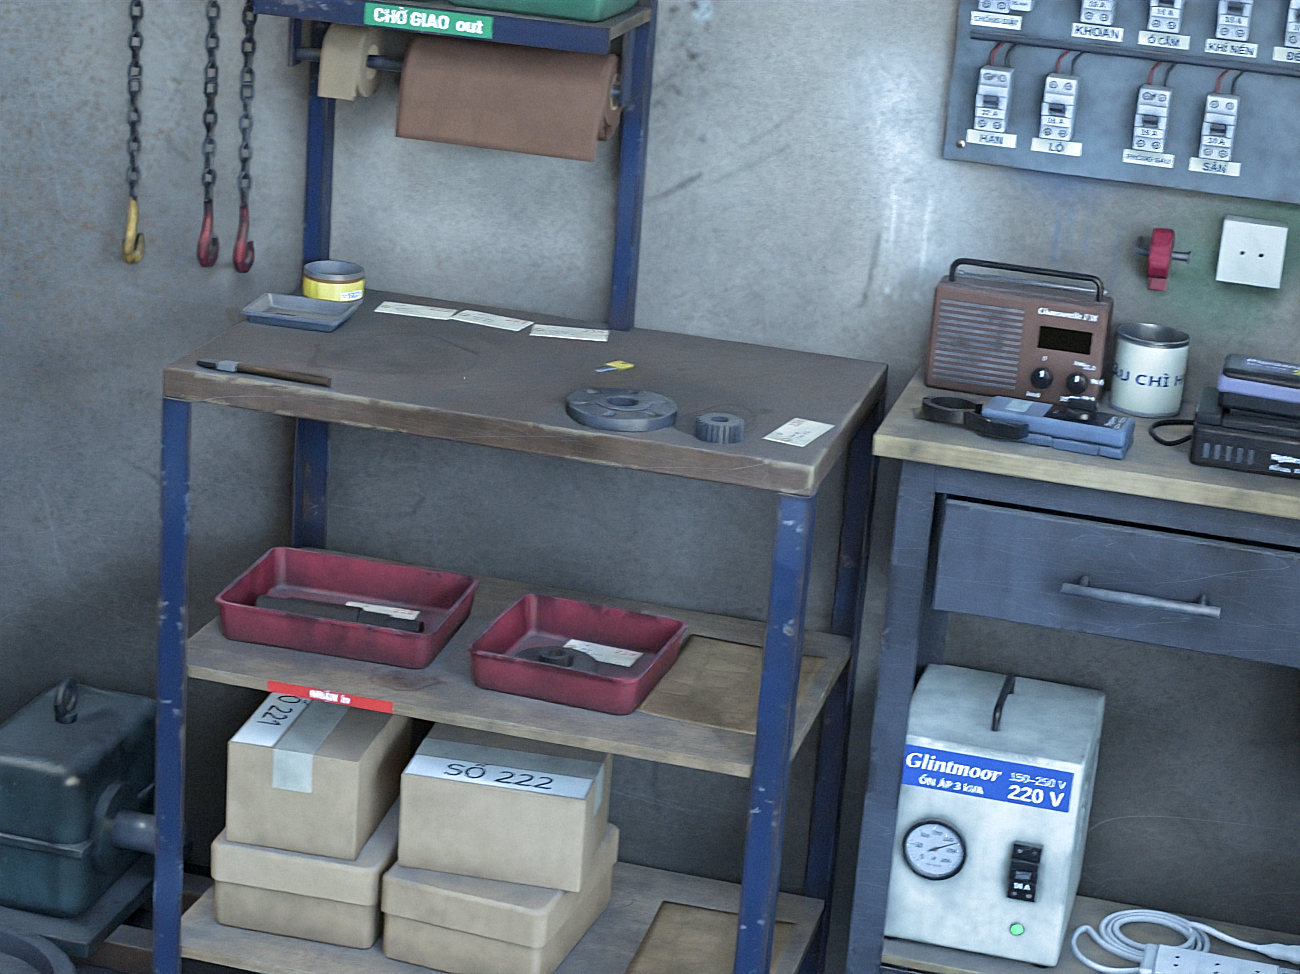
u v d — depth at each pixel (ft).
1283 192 10.035
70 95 11.266
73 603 11.975
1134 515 9.640
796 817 11.365
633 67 10.424
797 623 9.470
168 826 10.387
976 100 10.096
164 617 10.123
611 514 11.183
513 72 10.172
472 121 10.218
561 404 9.751
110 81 11.200
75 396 11.671
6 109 11.360
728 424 9.450
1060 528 9.662
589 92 10.100
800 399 10.037
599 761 10.667
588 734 9.848
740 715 10.115
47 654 12.087
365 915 10.567
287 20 10.922
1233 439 9.551
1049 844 10.179
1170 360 10.081
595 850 10.721
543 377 10.056
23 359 11.685
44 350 11.646
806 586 9.506
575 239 10.876
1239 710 10.729
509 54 10.207
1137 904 11.082
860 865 10.315
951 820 10.254
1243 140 10.017
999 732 10.293
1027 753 10.125
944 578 9.830
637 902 11.187
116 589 11.897
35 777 10.966
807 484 9.311
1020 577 9.754
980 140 10.270
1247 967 10.283
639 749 9.790
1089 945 10.614
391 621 10.462
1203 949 10.605
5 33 11.260
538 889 10.448
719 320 10.818
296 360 10.025
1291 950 10.574
